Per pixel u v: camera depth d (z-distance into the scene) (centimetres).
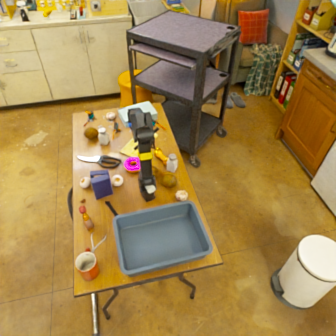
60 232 209.9
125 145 165.1
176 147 165.3
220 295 178.9
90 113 181.1
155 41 197.3
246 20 319.6
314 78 218.3
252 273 188.8
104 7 264.5
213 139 284.2
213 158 265.2
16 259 195.1
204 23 217.6
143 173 127.2
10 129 294.2
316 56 210.9
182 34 202.6
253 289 181.5
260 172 252.9
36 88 301.4
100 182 131.6
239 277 186.9
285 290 172.3
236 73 323.1
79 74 301.1
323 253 152.0
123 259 111.4
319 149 225.7
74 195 140.4
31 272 188.8
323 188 223.8
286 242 204.8
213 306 174.3
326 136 216.8
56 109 319.5
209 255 118.5
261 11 322.3
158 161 157.2
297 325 167.1
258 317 170.1
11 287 181.9
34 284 183.3
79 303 175.3
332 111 206.0
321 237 159.5
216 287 182.3
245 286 182.8
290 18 316.4
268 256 197.3
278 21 337.9
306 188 240.2
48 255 197.2
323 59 207.5
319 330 165.3
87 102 329.5
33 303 175.2
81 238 123.8
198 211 134.0
